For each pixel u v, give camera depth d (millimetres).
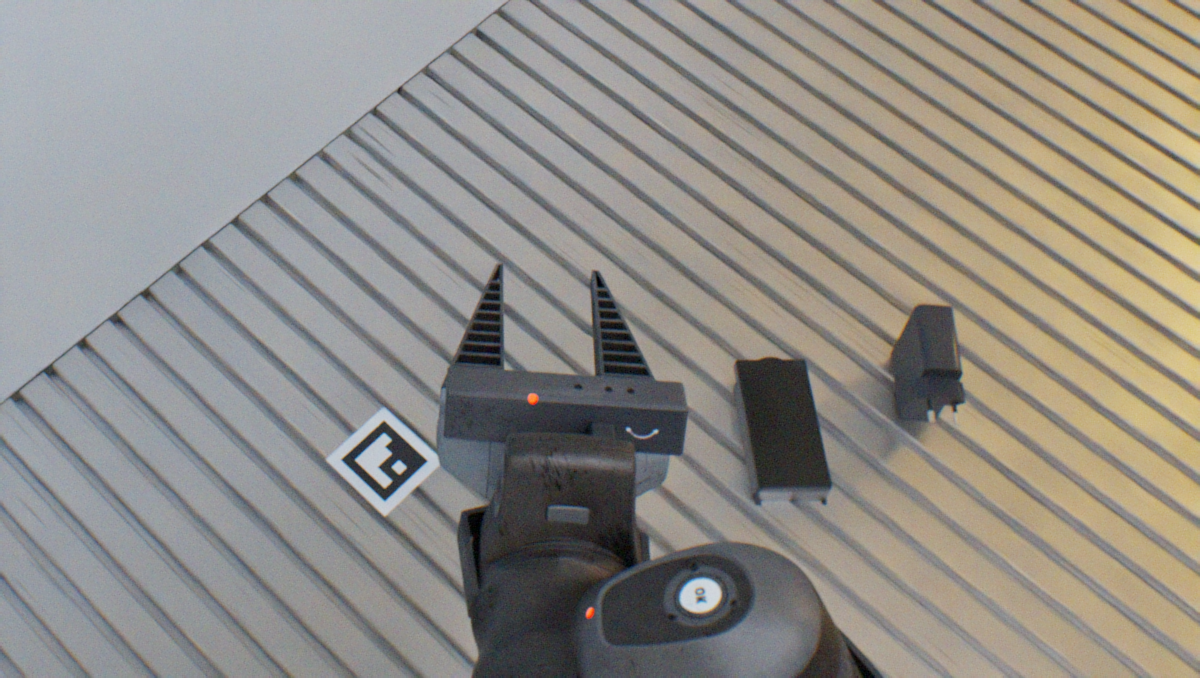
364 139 1541
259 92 1388
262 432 1355
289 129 1465
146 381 1382
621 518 845
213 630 1253
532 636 805
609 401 886
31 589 1271
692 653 748
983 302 1438
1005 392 1385
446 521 1321
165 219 1394
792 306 1438
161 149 1324
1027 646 1252
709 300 1437
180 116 1317
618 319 1042
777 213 1499
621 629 773
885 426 1373
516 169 1521
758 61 1604
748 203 1500
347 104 1520
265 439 1351
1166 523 1314
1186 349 1422
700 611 762
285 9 1341
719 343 1422
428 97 1572
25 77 1138
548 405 887
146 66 1240
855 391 1384
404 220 1490
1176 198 1509
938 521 1313
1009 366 1400
